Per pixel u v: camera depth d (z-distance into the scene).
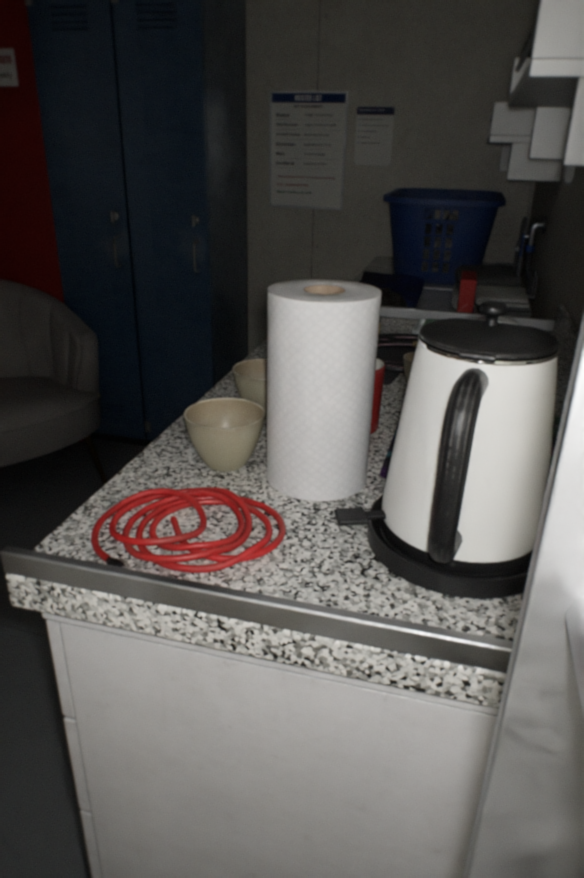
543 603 0.226
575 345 1.170
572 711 0.242
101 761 0.706
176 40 2.197
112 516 0.699
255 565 0.623
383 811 0.621
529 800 0.265
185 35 2.183
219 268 2.593
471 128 2.486
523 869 0.283
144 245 2.526
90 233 2.565
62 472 2.731
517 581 0.580
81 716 0.683
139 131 2.353
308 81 2.567
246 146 2.717
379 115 2.547
